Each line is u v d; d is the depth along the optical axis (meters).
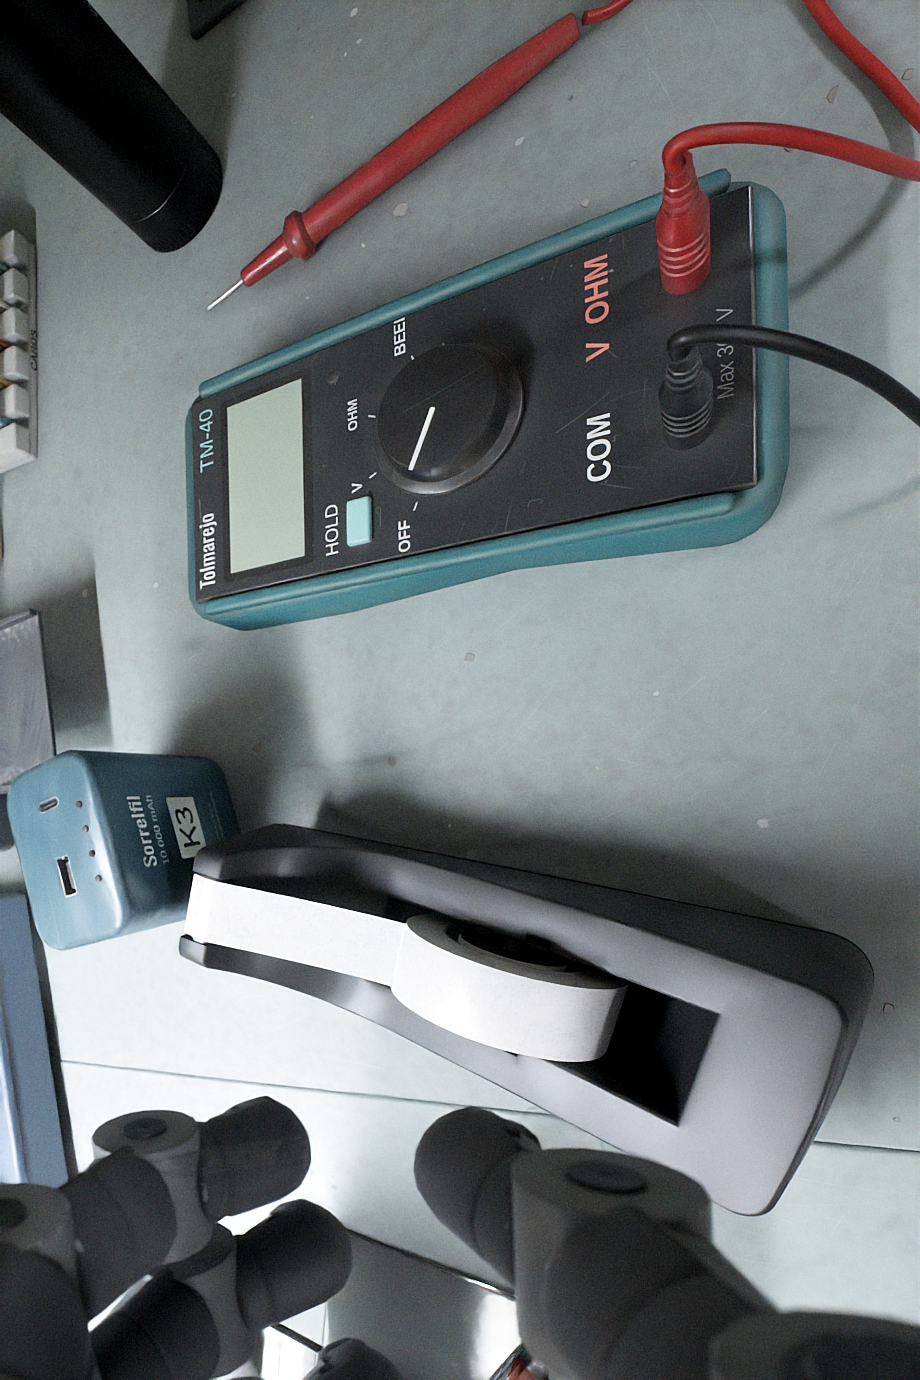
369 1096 0.263
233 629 0.281
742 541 0.183
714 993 0.152
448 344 0.194
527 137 0.203
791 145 0.123
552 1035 0.172
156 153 0.241
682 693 0.194
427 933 0.196
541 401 0.181
